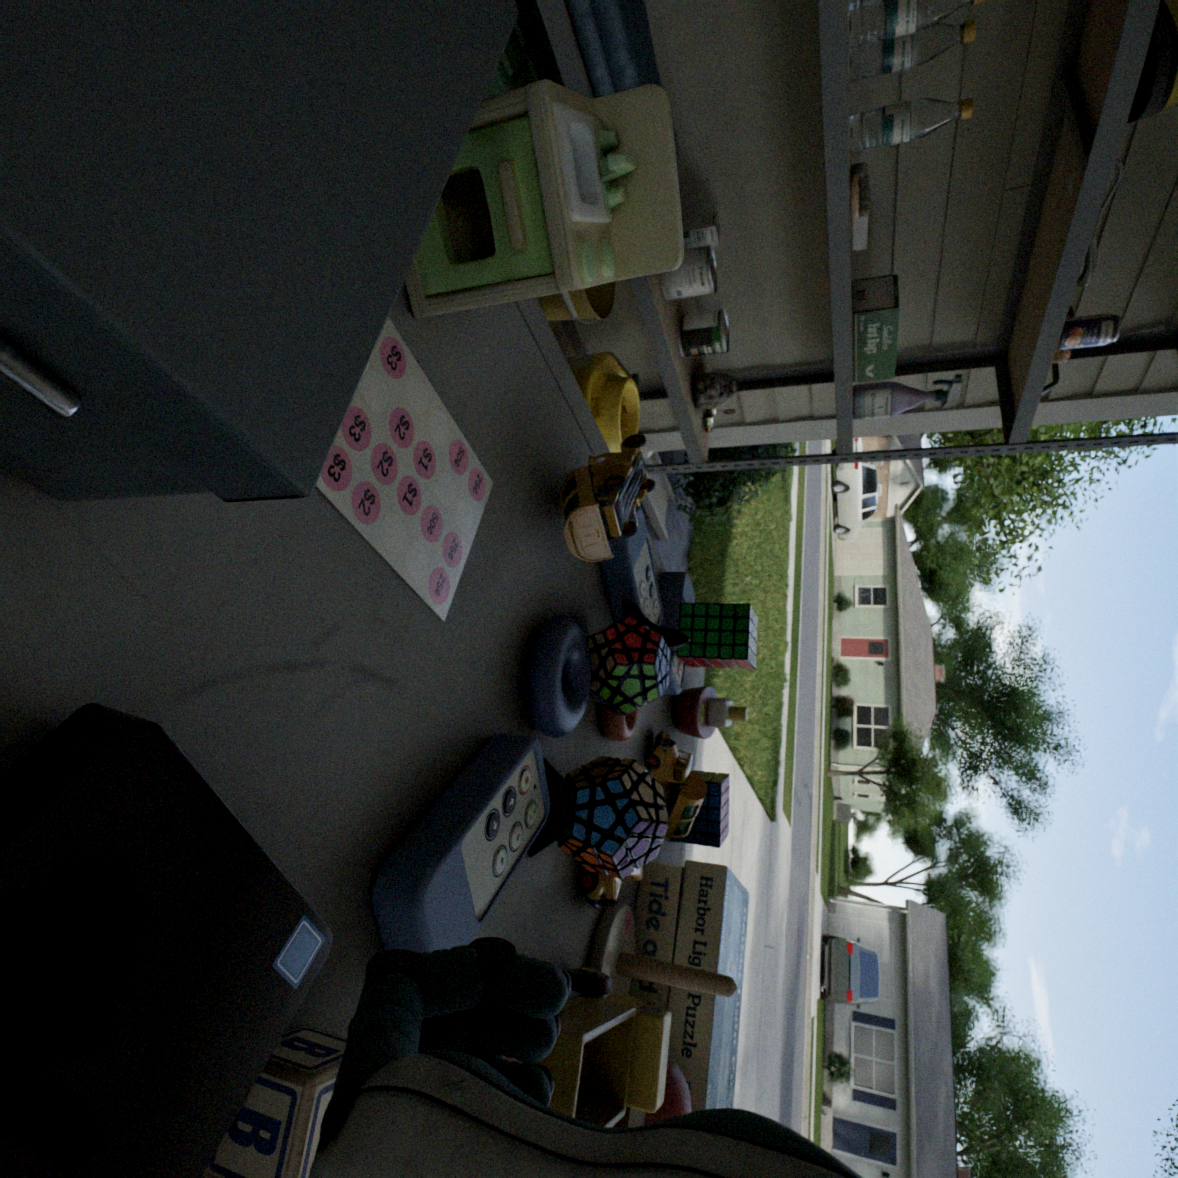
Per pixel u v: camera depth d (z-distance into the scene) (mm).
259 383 148
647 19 1343
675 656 739
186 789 194
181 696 230
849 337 1553
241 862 211
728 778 858
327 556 294
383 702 329
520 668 463
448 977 181
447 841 331
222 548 245
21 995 154
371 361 319
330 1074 239
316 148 163
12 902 153
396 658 338
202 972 198
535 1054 185
